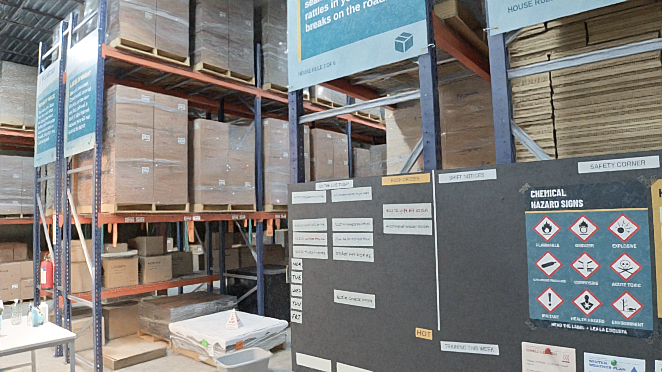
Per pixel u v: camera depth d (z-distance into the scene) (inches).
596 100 73.70
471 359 75.91
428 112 85.95
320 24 104.98
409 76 140.60
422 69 87.11
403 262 85.69
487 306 74.52
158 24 210.60
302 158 110.92
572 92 76.39
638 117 69.21
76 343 221.29
